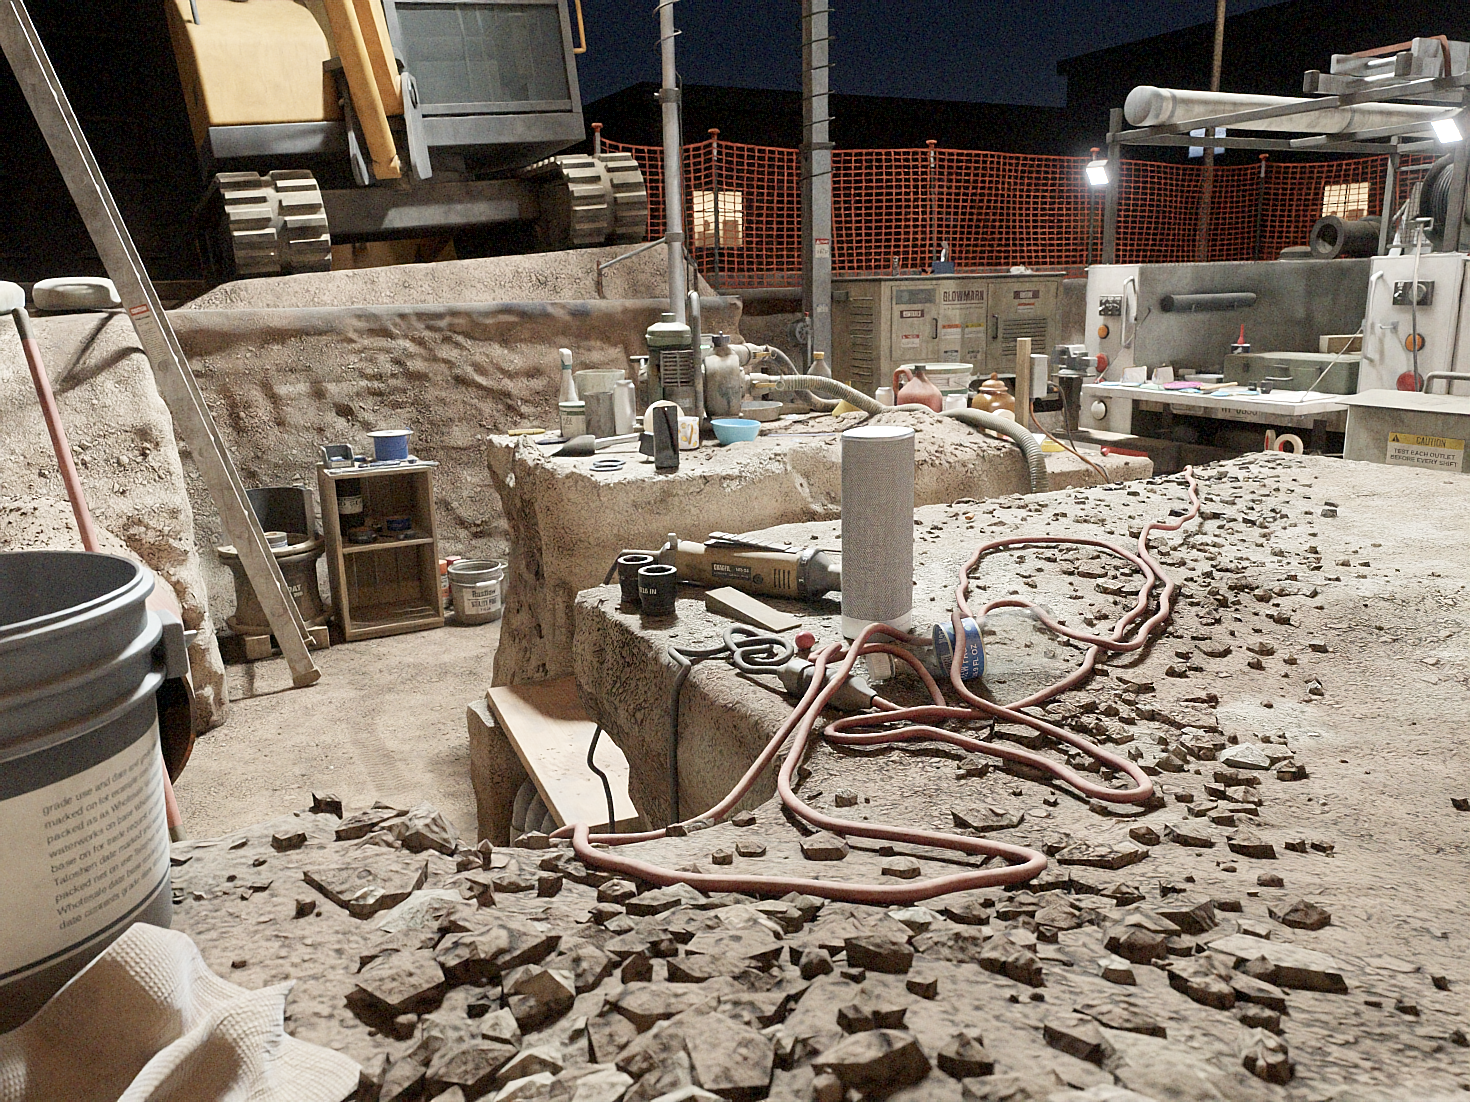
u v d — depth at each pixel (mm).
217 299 4821
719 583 1574
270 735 3719
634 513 2763
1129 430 6115
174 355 4148
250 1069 467
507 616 3577
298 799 3247
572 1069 458
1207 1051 456
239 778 3397
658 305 5597
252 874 653
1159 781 977
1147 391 5488
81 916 524
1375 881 716
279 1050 492
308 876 646
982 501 2130
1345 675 1236
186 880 649
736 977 521
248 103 5444
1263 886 706
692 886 686
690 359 3421
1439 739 1049
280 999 508
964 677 1202
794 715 1070
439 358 5142
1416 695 1154
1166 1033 460
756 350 3638
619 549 2765
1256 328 6412
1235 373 5610
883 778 993
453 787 3296
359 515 4795
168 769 3067
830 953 575
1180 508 2043
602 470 2915
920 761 1026
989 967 527
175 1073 456
